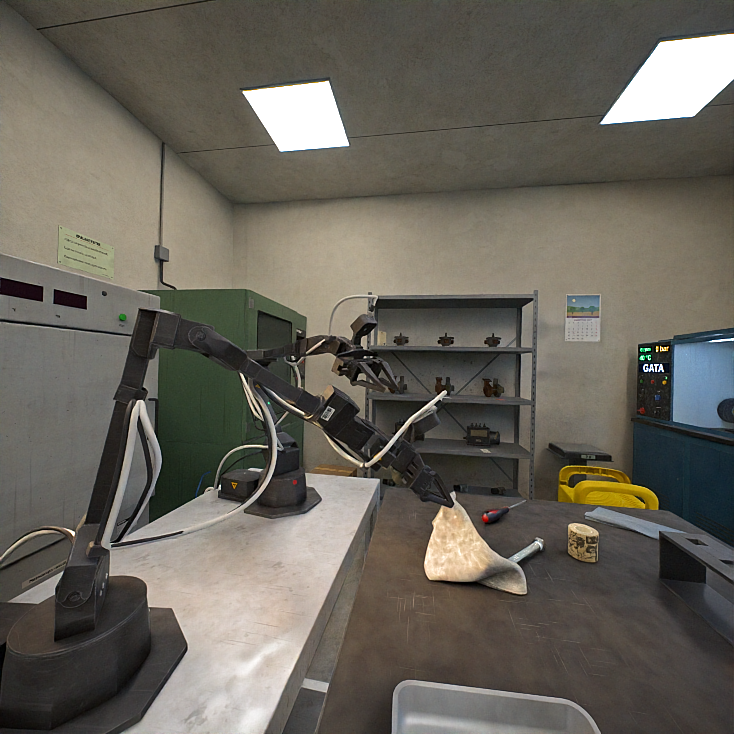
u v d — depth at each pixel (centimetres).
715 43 169.3
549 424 303.1
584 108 214.8
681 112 214.2
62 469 112.8
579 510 83.1
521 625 45.0
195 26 168.7
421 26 165.9
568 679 37.3
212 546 66.6
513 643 42.0
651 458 255.2
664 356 247.2
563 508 84.1
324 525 76.5
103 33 173.4
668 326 288.3
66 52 184.7
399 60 184.5
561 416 301.6
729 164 267.9
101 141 208.2
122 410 38.4
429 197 321.9
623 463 293.2
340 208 336.1
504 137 243.3
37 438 105.2
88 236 201.5
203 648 42.7
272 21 165.3
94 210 204.8
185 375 223.7
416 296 276.4
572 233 301.2
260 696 36.7
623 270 294.3
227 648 42.8
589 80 194.2
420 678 36.9
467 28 166.4
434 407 59.5
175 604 50.3
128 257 229.2
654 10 156.0
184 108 223.1
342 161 276.4
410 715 32.5
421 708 32.8
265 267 348.7
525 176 291.3
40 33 174.0
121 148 222.0
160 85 205.1
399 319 325.7
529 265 306.9
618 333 294.6
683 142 243.9
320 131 239.7
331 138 246.7
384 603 48.6
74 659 33.2
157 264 254.4
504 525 74.1
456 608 47.9
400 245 326.1
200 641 43.7
